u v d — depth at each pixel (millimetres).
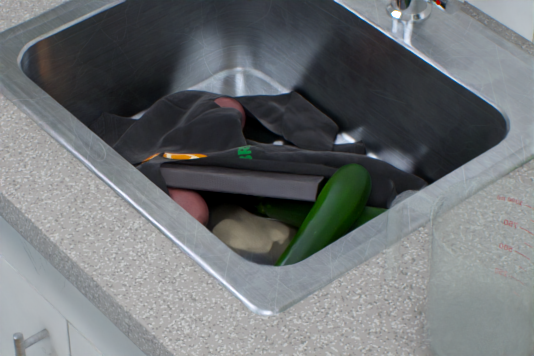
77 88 1819
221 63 1956
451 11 1696
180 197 1711
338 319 1423
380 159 1838
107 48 1816
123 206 1538
